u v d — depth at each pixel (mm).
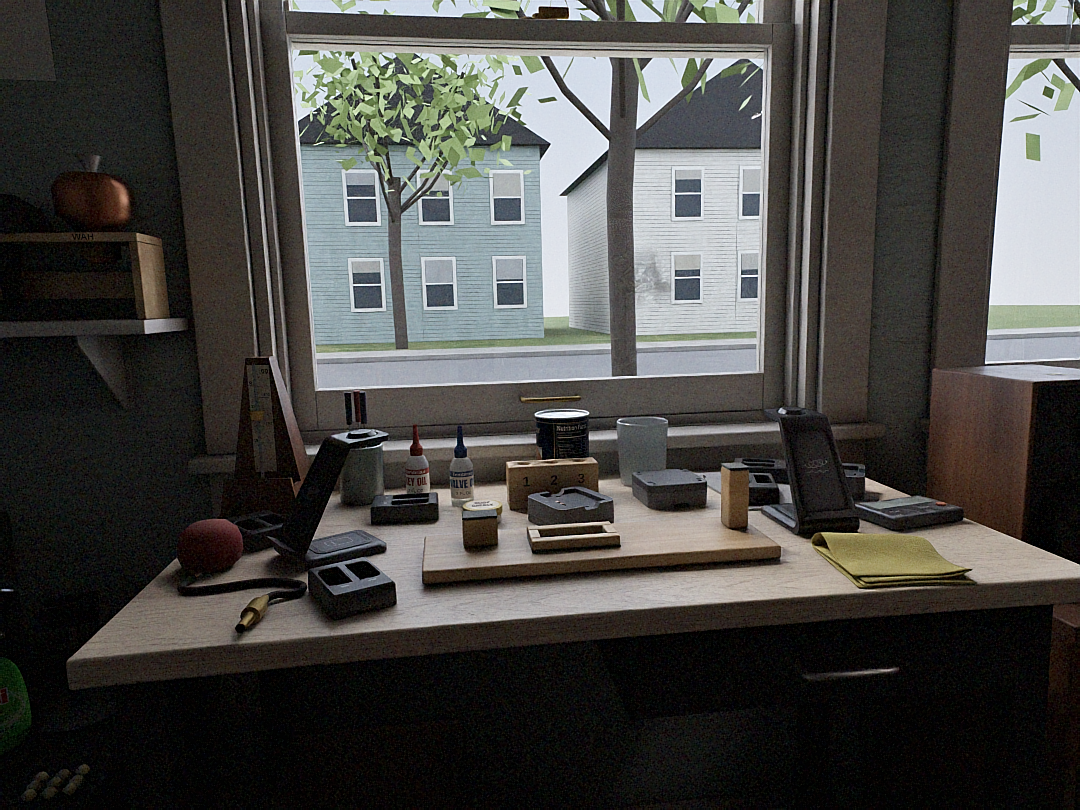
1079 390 980
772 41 1270
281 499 998
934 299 1307
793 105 1281
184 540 808
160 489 1178
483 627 674
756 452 1293
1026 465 989
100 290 1072
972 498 1090
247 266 1131
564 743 1337
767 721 1387
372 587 704
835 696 769
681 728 1365
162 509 1183
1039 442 983
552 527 849
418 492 1076
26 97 1076
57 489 1157
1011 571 770
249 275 1135
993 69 1247
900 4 1228
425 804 1169
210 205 1111
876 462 1342
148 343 1144
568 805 1356
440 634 669
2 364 1121
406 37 1191
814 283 1278
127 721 682
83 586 1183
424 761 1163
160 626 688
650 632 697
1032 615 798
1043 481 992
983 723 1074
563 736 1335
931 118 1263
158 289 1060
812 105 1241
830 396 1292
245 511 1001
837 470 920
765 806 1394
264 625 682
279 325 1195
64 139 1090
